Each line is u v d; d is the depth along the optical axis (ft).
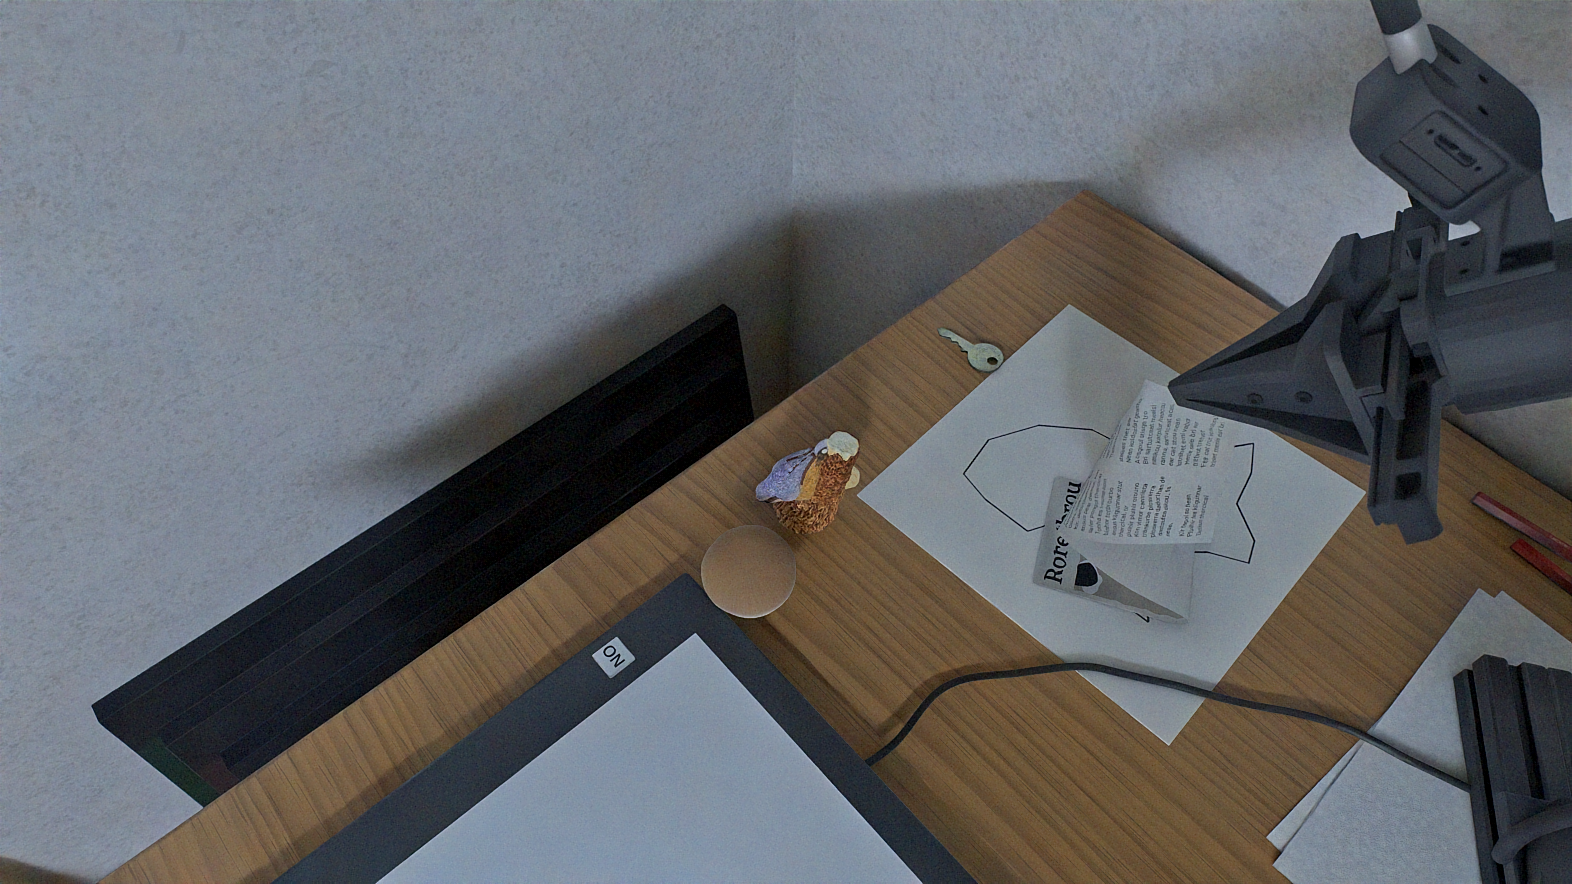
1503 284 1.087
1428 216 1.354
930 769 1.701
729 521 1.969
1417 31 0.987
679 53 2.901
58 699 2.843
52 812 3.107
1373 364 1.168
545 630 1.839
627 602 1.871
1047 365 2.185
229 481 2.770
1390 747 1.703
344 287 2.628
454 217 2.726
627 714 1.708
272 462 2.830
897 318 3.610
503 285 3.003
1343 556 1.930
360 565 3.218
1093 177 2.581
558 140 2.802
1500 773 1.598
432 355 2.987
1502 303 1.084
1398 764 1.700
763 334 4.159
